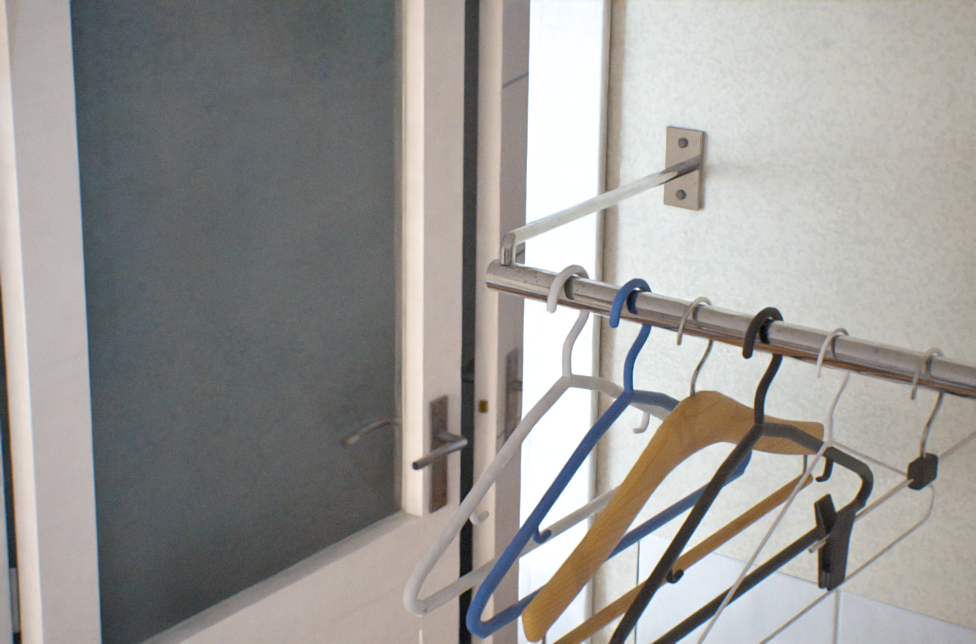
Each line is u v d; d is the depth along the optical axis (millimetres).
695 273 1866
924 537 1803
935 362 1445
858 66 1726
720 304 1859
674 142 1839
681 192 1845
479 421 3577
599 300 1584
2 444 2963
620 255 1906
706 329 1536
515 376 3604
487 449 3587
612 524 1494
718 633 1952
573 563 1464
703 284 1864
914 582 1820
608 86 1868
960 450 1763
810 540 1651
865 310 1779
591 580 2013
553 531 1654
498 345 3527
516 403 3627
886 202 1743
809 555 1873
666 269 1882
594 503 1704
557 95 1885
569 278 1605
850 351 1475
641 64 1843
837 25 1727
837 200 1768
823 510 1366
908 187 1728
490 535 3634
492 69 3379
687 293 1876
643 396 1616
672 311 1551
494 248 3470
